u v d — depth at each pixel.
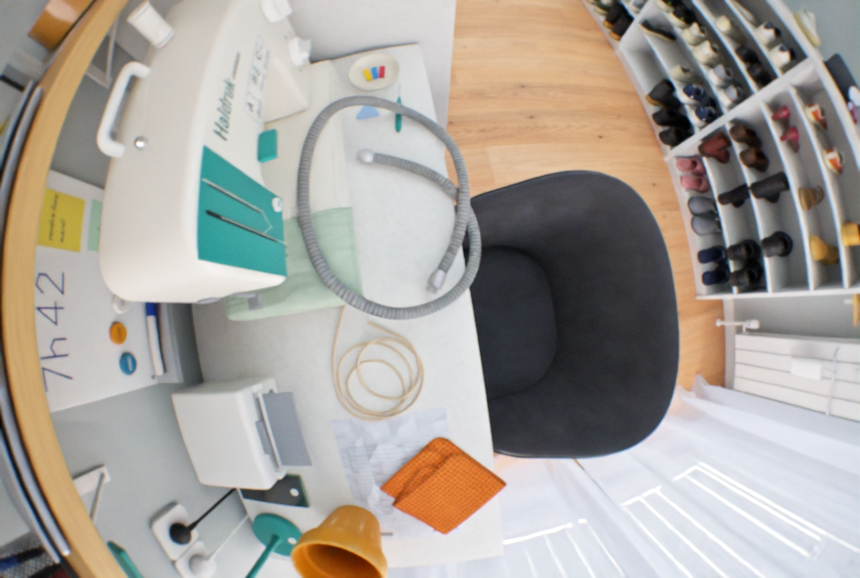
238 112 0.180
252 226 0.203
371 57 0.432
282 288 0.349
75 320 0.193
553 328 0.719
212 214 0.152
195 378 0.433
